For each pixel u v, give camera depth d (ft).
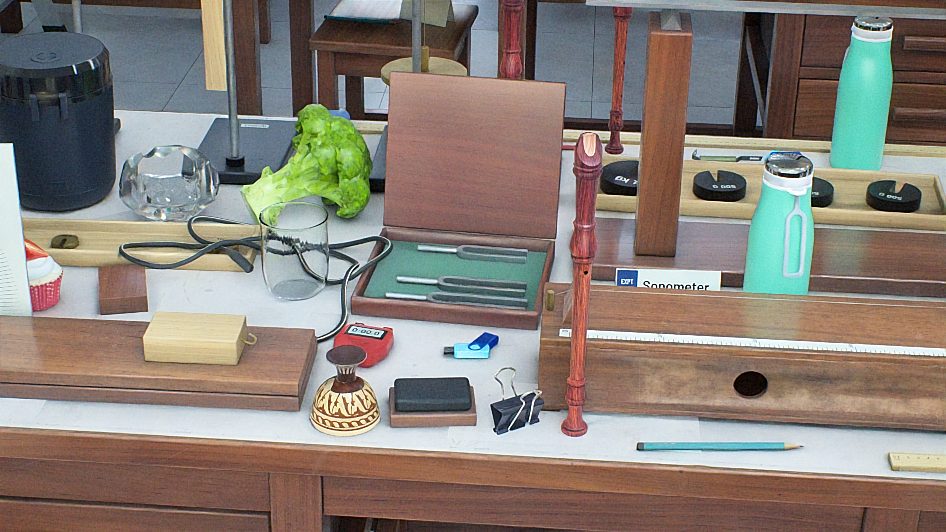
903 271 6.685
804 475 5.505
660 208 6.672
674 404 5.760
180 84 16.053
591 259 5.396
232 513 5.864
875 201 7.330
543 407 5.807
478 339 6.208
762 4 6.408
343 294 6.489
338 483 5.782
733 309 5.898
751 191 7.494
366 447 5.609
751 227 6.113
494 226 6.905
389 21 12.108
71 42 7.182
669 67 6.407
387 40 11.803
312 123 7.003
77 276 6.690
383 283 6.614
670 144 6.547
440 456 5.580
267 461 5.642
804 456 5.600
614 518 5.756
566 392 5.772
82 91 6.983
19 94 6.922
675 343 5.672
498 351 6.202
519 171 6.845
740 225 7.048
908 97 11.328
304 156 7.099
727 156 7.776
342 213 7.098
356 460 5.612
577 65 16.707
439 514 5.806
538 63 16.742
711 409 5.757
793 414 5.740
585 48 17.168
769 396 5.716
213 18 7.624
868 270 6.688
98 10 18.019
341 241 7.014
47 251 6.742
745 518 5.714
